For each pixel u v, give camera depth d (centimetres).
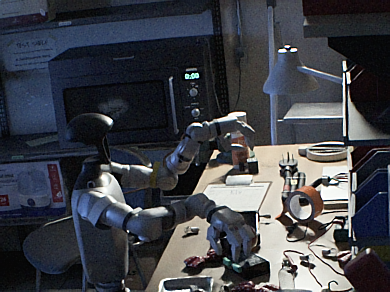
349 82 185.4
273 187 308.6
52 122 477.0
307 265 243.1
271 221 277.5
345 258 239.7
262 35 444.2
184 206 241.9
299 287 230.4
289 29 441.2
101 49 433.5
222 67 453.6
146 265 460.0
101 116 248.3
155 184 271.5
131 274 464.2
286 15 438.4
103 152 248.6
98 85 421.7
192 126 258.0
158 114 461.5
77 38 456.7
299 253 251.5
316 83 250.6
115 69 417.5
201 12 400.1
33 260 401.3
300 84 246.7
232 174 327.2
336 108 407.8
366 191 175.5
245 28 443.9
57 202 449.0
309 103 422.5
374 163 188.3
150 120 453.0
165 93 419.3
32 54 462.9
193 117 422.6
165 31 449.6
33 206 452.0
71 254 387.2
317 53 444.2
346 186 295.8
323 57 444.6
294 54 247.7
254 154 345.3
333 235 256.1
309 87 247.6
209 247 262.2
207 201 239.9
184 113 422.3
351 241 165.4
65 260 384.5
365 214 164.7
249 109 460.7
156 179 269.4
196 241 267.7
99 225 244.4
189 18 445.4
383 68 148.8
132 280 465.7
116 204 238.3
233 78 455.2
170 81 412.2
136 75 417.3
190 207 241.1
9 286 488.3
